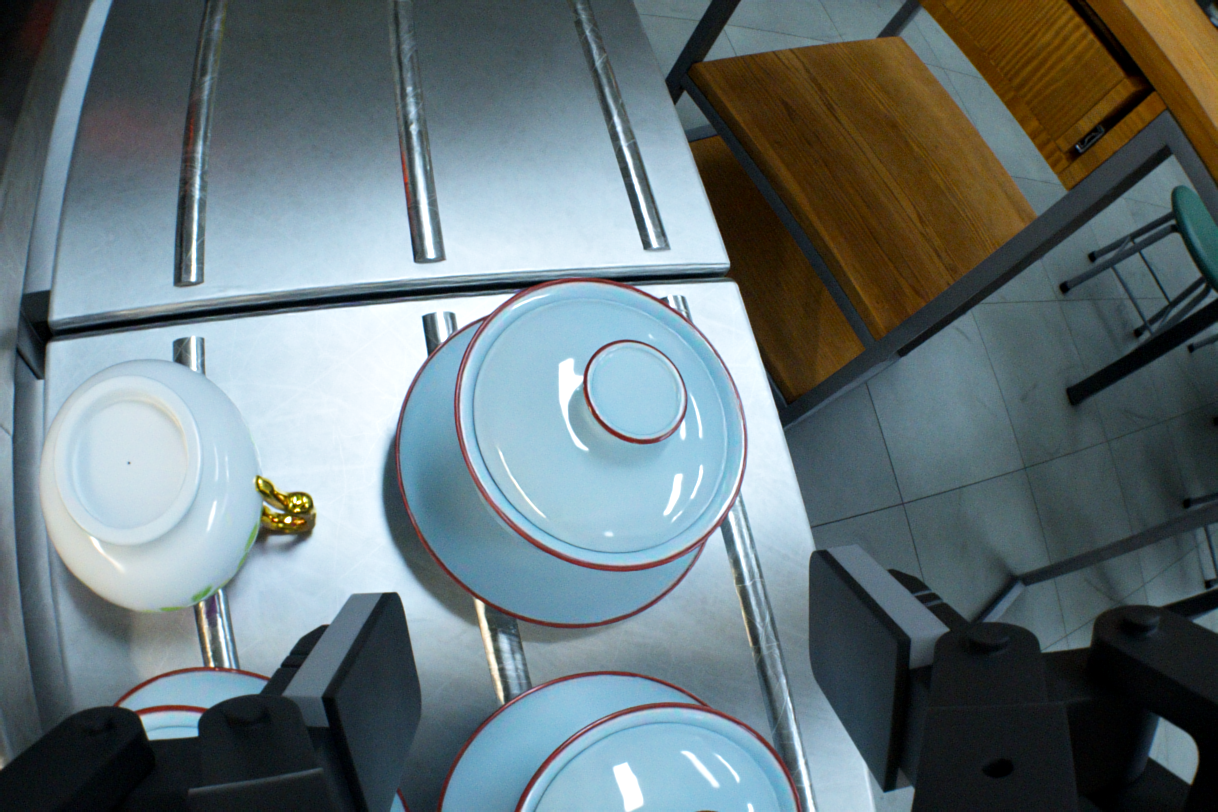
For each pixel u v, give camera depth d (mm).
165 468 195
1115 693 63
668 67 1649
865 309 916
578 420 240
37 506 237
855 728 94
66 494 175
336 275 313
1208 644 57
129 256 284
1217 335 1954
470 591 263
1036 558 1481
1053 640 1420
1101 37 795
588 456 237
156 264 288
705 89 983
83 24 317
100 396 188
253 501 214
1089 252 1998
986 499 1487
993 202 1096
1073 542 1539
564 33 408
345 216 324
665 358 245
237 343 289
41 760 54
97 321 272
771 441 350
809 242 950
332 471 284
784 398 1119
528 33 400
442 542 271
